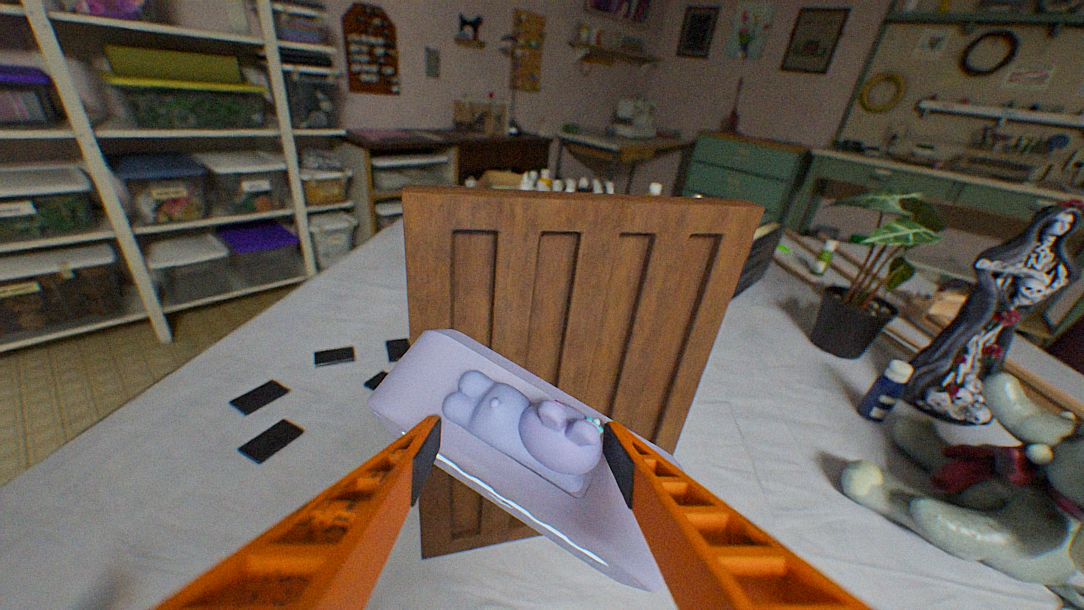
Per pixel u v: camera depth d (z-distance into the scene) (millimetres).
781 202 3292
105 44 1428
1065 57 2438
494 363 170
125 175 1419
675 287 319
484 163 2503
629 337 322
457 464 157
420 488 118
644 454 121
